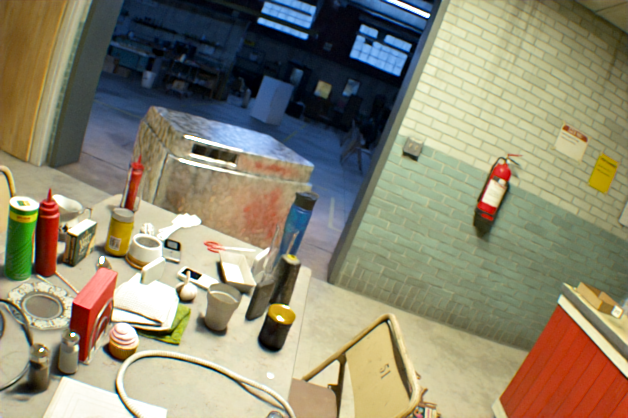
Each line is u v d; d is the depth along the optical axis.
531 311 3.274
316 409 1.228
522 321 3.300
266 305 1.097
